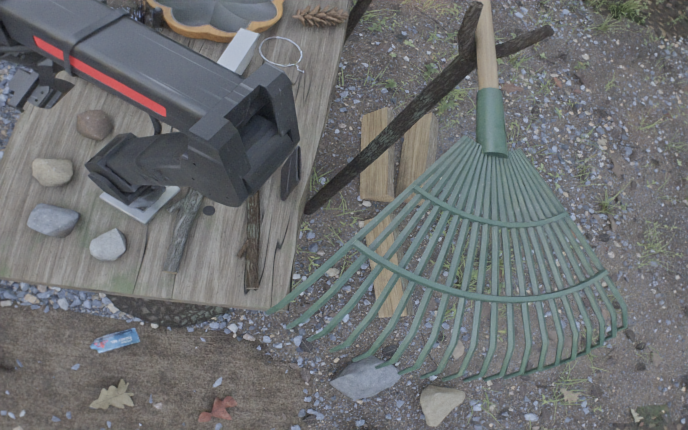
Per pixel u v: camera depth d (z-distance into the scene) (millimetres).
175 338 1218
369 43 1793
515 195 558
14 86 487
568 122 2015
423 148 1588
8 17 298
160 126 472
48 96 486
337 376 1300
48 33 298
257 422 1207
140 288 639
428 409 1298
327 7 869
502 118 580
